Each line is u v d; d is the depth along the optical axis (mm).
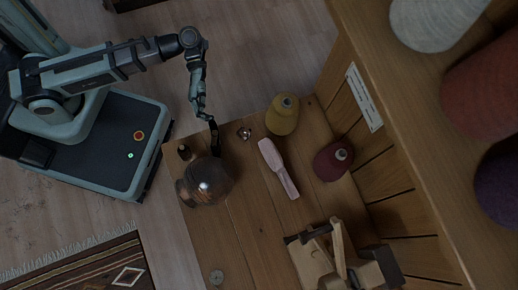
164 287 1695
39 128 1195
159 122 1639
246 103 1976
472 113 388
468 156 428
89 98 1235
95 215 1762
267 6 2154
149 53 1065
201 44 1104
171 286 1699
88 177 1549
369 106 893
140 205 1789
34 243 1708
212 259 1061
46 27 1128
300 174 1148
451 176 420
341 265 734
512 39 331
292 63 2062
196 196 987
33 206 1753
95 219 1757
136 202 1730
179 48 1076
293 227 1102
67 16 2044
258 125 1183
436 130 435
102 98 1298
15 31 1098
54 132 1194
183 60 2020
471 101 382
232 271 1055
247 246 1077
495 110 364
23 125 1195
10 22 1045
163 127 1674
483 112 377
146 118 1638
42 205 1755
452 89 407
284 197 1125
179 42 1078
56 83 1045
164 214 1786
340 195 1139
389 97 442
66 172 1548
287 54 2075
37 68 1031
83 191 1789
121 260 1709
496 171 378
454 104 405
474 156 429
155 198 1804
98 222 1754
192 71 1097
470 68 383
